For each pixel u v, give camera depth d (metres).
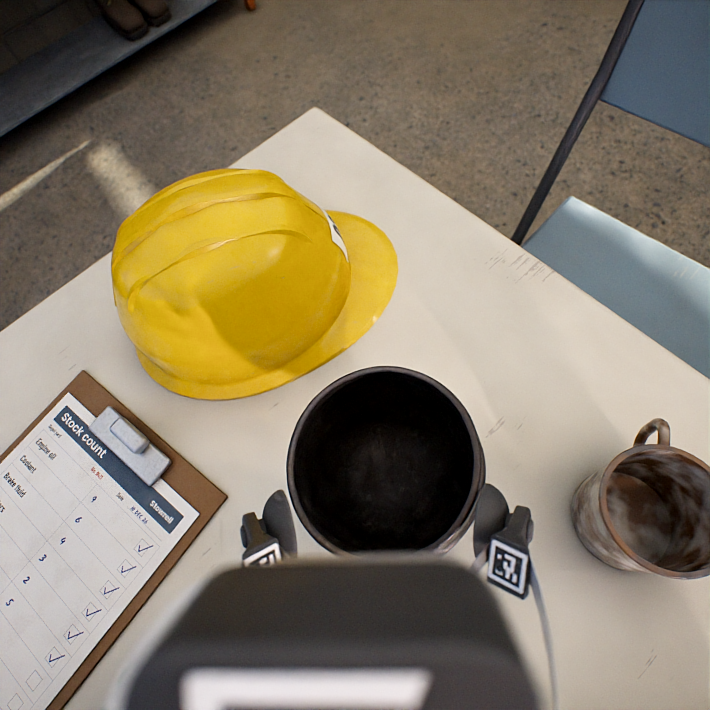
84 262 1.575
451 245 0.500
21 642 0.381
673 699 0.315
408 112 1.675
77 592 0.392
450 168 1.533
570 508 0.375
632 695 0.319
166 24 1.932
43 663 0.372
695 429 0.387
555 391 0.417
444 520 0.310
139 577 0.391
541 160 1.497
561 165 0.729
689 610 0.335
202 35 2.073
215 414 0.452
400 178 0.551
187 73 1.963
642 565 0.282
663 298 0.737
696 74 0.572
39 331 0.526
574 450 0.393
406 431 0.356
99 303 0.532
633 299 0.743
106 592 0.389
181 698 0.054
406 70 1.778
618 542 0.289
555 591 0.351
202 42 2.049
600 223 0.813
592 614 0.342
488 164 1.519
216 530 0.405
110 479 0.432
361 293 0.476
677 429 0.389
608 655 0.330
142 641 0.073
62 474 0.441
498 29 1.811
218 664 0.054
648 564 0.282
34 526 0.422
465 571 0.072
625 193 1.398
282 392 0.453
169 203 0.379
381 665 0.053
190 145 1.760
